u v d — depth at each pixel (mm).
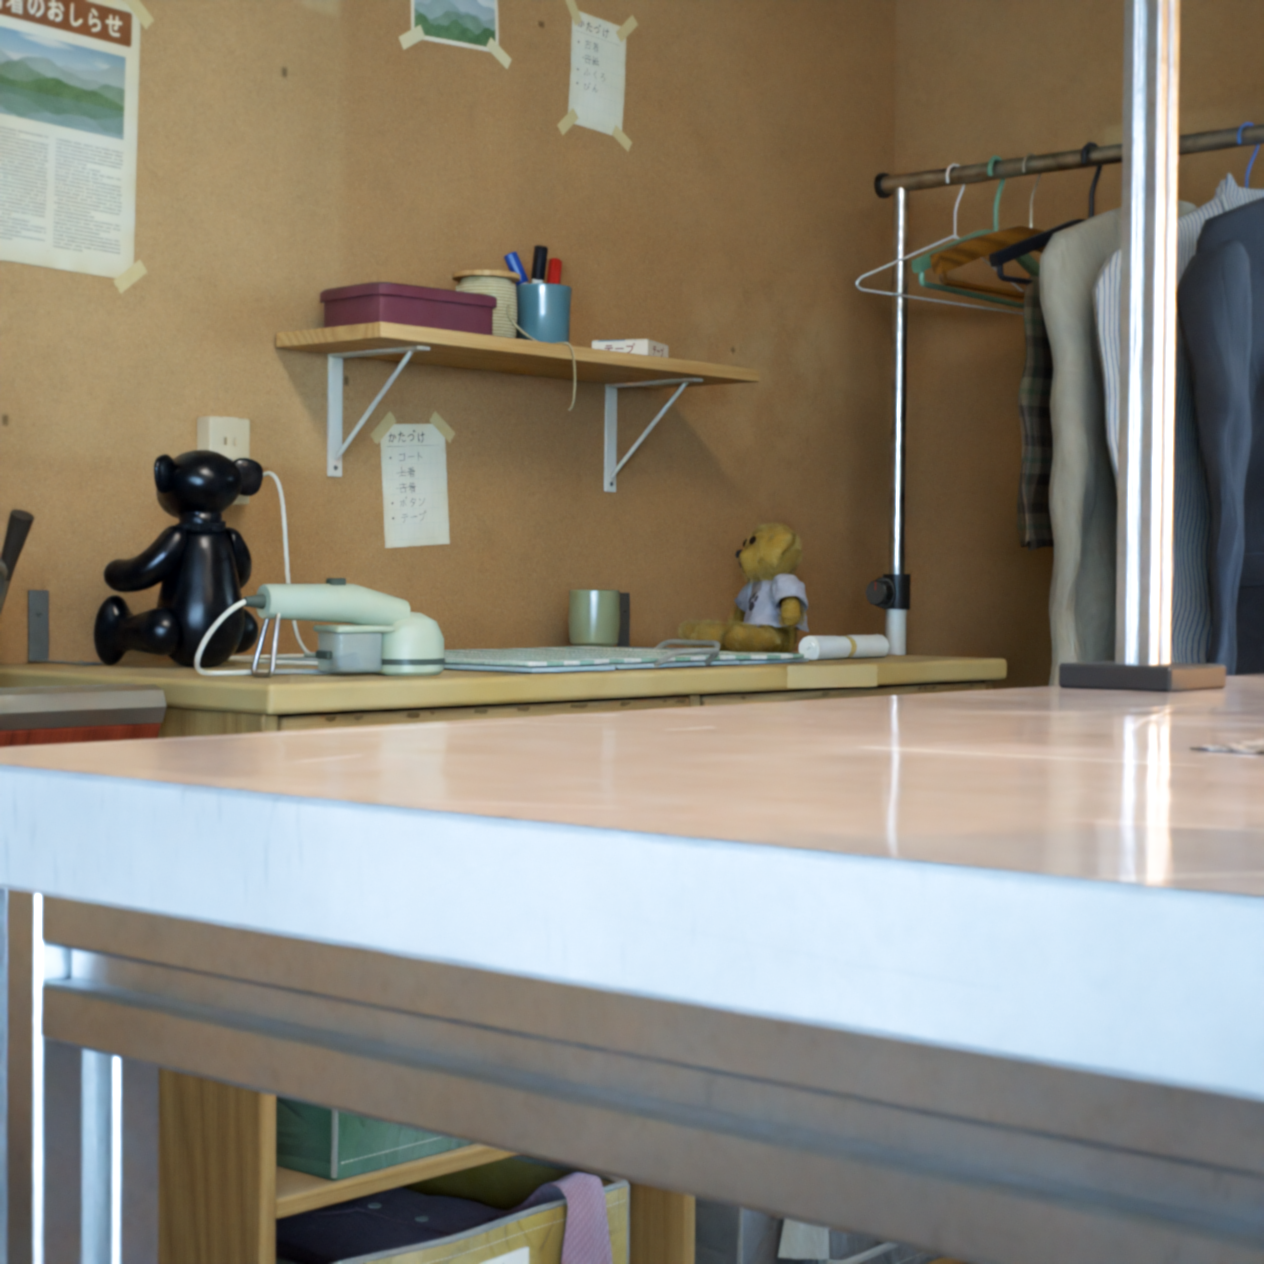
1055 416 2661
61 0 2303
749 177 3159
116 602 2190
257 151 2501
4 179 2258
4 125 2256
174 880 530
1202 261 2516
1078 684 1064
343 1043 510
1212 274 2506
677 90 3038
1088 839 428
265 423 2518
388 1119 497
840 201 3322
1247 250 2554
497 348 2533
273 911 506
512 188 2805
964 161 3338
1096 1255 381
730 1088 445
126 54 2365
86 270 2333
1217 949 356
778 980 413
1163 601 1070
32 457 2292
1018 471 3280
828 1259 2464
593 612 2768
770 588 2747
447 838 469
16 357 2275
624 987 438
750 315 3168
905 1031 395
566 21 2871
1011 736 720
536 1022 467
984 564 3321
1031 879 378
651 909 433
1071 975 373
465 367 2733
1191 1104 370
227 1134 1912
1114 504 2738
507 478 2810
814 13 3264
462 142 2738
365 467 2632
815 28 3267
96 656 2356
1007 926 381
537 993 467
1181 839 430
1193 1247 370
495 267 2785
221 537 2180
